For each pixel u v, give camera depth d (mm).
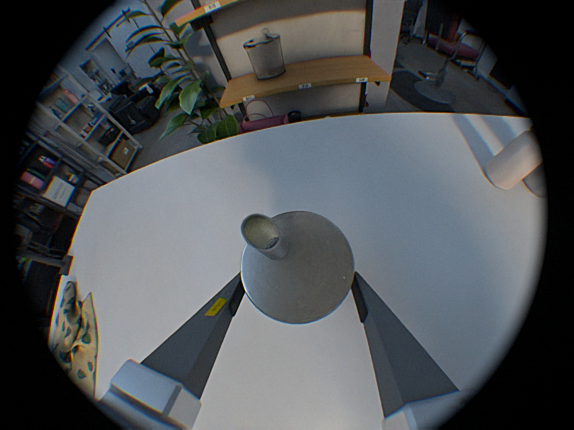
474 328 109
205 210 257
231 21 412
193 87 630
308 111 797
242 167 278
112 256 268
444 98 1396
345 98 719
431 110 1368
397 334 51
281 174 253
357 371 128
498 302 109
